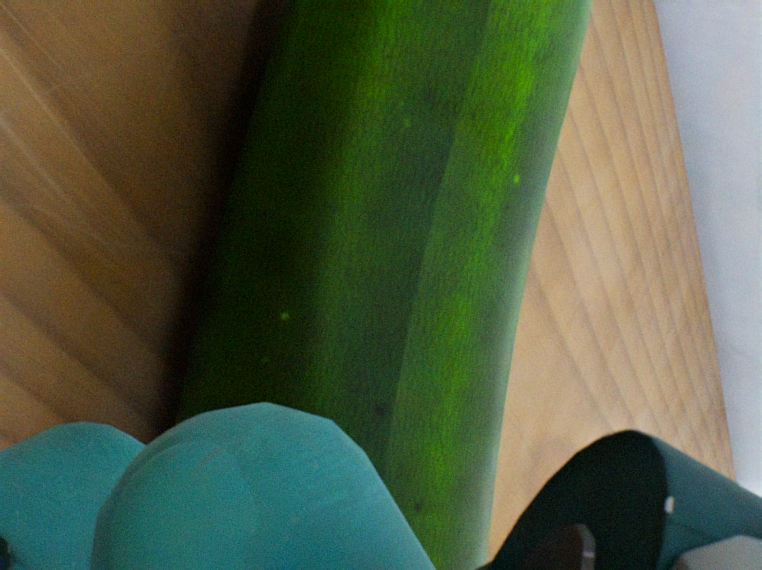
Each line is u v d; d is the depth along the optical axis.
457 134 0.152
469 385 0.161
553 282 0.313
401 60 0.151
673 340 0.448
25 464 0.109
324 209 0.155
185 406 0.168
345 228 0.154
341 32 0.154
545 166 0.167
